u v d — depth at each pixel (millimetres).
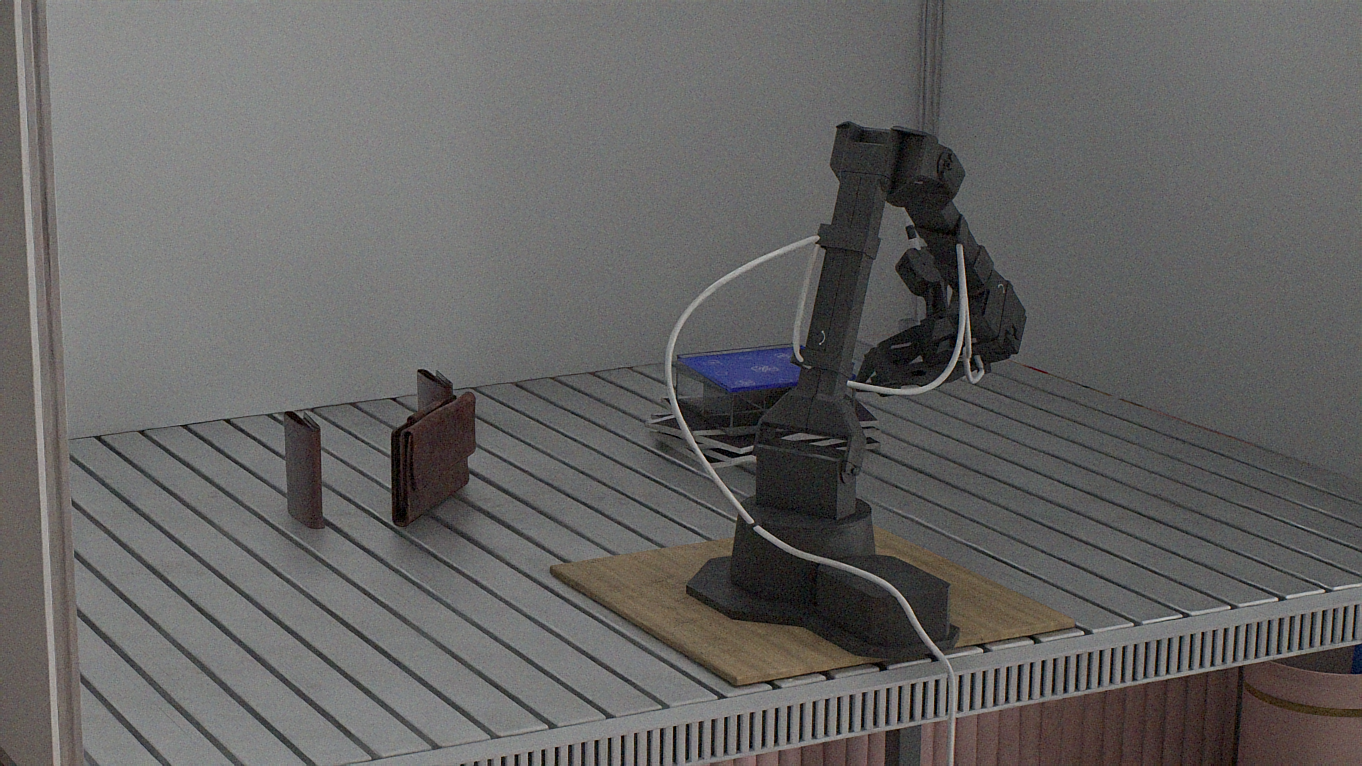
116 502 3091
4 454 2272
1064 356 3465
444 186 3440
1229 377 3188
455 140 3430
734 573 2692
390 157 3405
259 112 3331
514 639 2622
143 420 3374
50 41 3219
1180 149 3217
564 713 2436
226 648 2624
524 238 3497
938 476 3086
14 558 2284
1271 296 3107
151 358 3359
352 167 3391
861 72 3610
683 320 2642
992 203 3563
